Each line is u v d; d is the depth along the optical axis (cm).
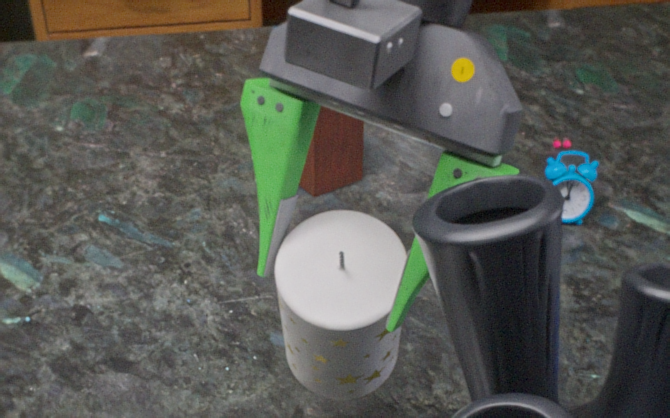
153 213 86.4
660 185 90.2
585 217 86.3
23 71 106.5
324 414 68.2
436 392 69.9
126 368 71.6
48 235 83.9
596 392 70.0
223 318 75.8
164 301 77.3
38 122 98.3
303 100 48.2
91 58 108.9
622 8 119.8
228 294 78.0
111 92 103.1
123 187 89.5
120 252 82.1
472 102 43.7
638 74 106.8
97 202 87.7
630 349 45.3
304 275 50.9
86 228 84.7
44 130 97.1
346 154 87.7
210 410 68.4
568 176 83.1
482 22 116.6
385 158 93.5
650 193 89.2
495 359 41.9
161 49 110.7
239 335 74.4
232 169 91.9
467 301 40.3
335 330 50.1
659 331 44.0
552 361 43.1
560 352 73.1
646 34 114.3
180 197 88.3
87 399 69.2
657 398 45.5
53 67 107.3
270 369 71.6
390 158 93.5
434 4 43.2
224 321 75.6
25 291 78.2
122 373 71.2
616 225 85.4
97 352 72.8
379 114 45.7
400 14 39.6
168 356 72.6
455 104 44.1
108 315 76.0
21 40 219.3
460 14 44.2
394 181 90.5
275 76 47.3
